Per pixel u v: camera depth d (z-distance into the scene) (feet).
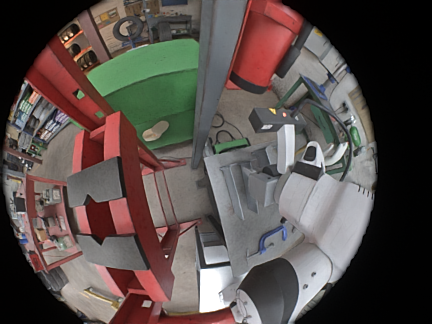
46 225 1.913
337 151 0.473
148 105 1.598
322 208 0.180
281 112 0.409
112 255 0.534
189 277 2.985
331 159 0.573
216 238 2.736
